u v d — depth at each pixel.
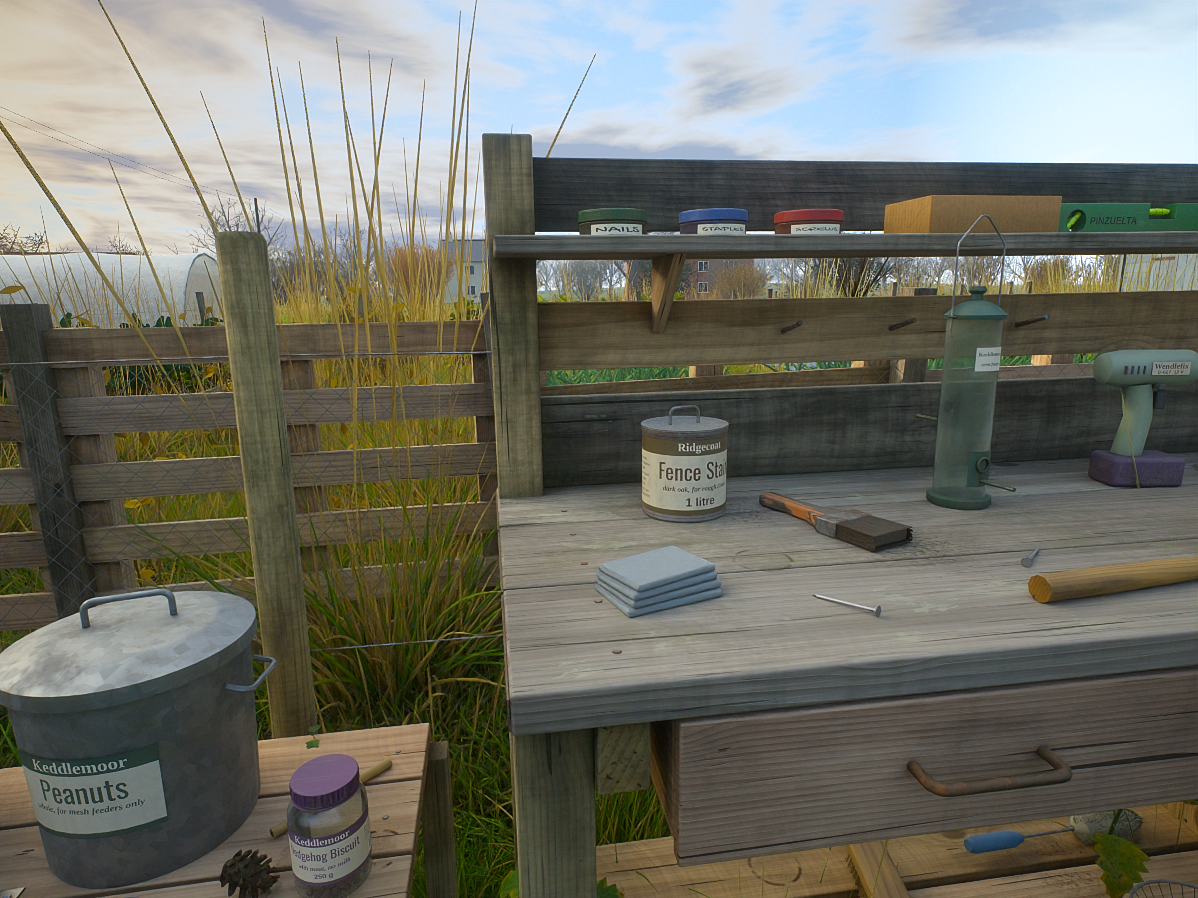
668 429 0.898
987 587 0.702
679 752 0.558
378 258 1.484
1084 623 0.624
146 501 2.532
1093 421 1.217
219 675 0.839
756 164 1.045
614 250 0.882
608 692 0.536
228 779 0.868
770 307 1.088
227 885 0.809
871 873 1.081
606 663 0.567
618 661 0.570
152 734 0.785
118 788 0.779
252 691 0.922
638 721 0.545
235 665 0.865
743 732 0.562
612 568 0.687
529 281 0.980
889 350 1.133
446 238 1.839
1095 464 1.079
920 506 0.968
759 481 1.109
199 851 0.846
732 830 0.579
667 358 1.079
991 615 0.641
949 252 1.009
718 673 0.550
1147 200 1.154
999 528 0.875
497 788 1.550
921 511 0.946
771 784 0.576
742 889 1.108
